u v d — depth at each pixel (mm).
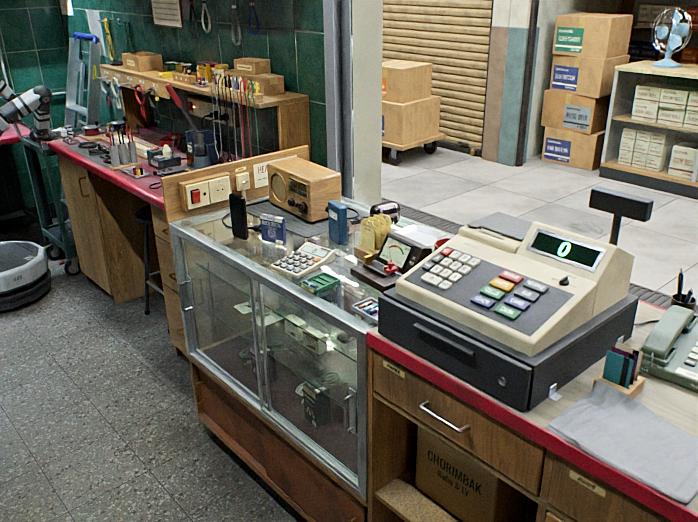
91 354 3153
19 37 4352
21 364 3081
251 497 2292
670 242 4306
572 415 1233
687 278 3817
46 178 4750
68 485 2357
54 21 4464
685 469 1099
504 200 5106
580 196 5168
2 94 3656
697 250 4182
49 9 4420
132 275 3621
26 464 2460
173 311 2946
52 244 4133
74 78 4387
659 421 1213
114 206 3425
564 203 5024
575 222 4655
